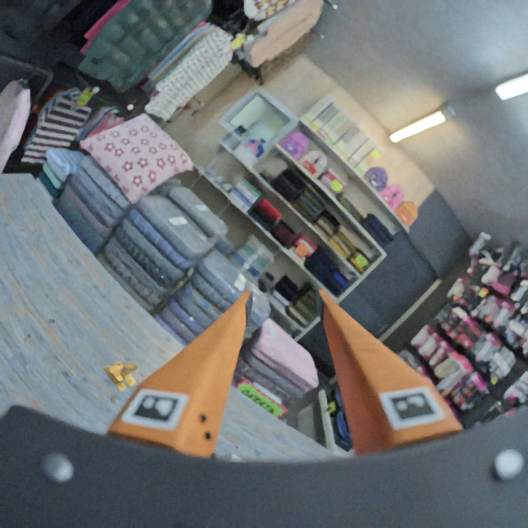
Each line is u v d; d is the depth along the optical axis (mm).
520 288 1944
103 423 406
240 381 1110
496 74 988
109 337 596
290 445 768
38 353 392
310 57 2802
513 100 1026
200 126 3120
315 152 2912
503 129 1327
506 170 1628
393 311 3638
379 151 2835
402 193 2965
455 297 2771
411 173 3143
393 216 2996
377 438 52
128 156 1028
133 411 57
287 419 2362
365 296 3606
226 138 2863
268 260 3081
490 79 1073
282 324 3404
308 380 1115
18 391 296
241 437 660
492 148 1609
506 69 877
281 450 719
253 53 1612
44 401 332
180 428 54
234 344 115
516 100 1000
